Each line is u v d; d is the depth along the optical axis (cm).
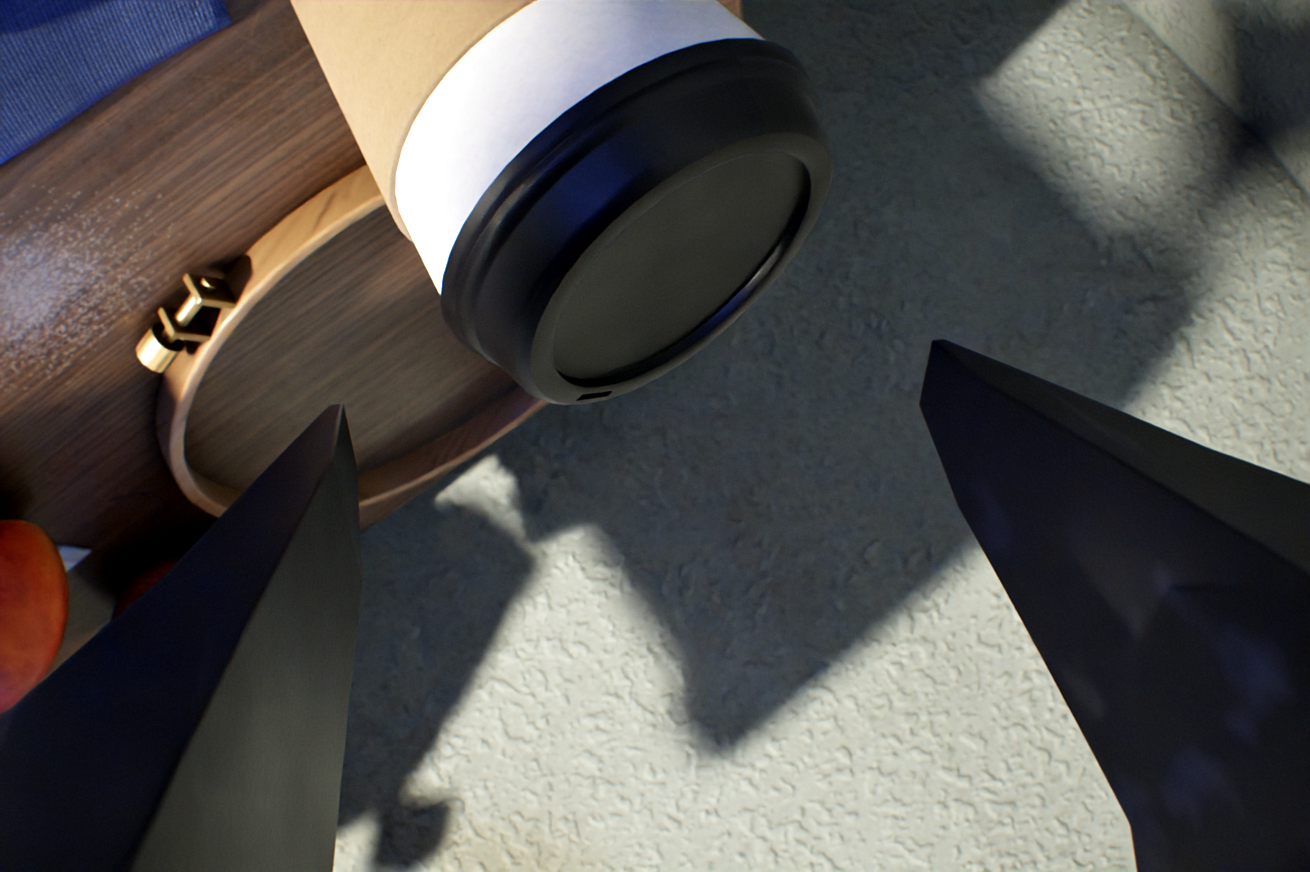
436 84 15.7
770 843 47.0
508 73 15.2
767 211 17.7
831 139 55.9
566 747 49.1
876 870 46.2
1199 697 9.7
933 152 55.1
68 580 35.1
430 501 52.9
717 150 14.9
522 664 50.3
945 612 48.9
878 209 54.6
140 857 6.1
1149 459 10.2
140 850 6.1
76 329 26.0
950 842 46.1
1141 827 10.9
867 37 57.4
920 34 57.1
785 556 50.4
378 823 49.0
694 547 51.0
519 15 15.4
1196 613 9.6
